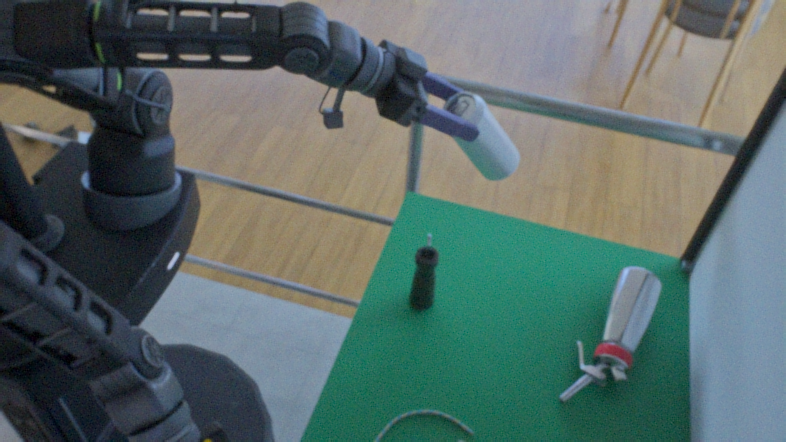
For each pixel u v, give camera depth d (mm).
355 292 2288
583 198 2660
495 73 3234
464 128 911
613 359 1149
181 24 768
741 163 1188
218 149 2761
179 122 2869
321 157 2757
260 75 3133
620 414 1142
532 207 2612
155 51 777
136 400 741
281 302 2245
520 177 2729
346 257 2393
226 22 778
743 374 968
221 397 1722
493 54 3348
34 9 751
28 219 1048
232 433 1657
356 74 831
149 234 1120
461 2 3691
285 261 2368
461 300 1292
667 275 1360
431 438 1096
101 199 1102
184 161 2701
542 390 1166
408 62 847
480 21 3561
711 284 1214
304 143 2813
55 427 1439
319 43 780
